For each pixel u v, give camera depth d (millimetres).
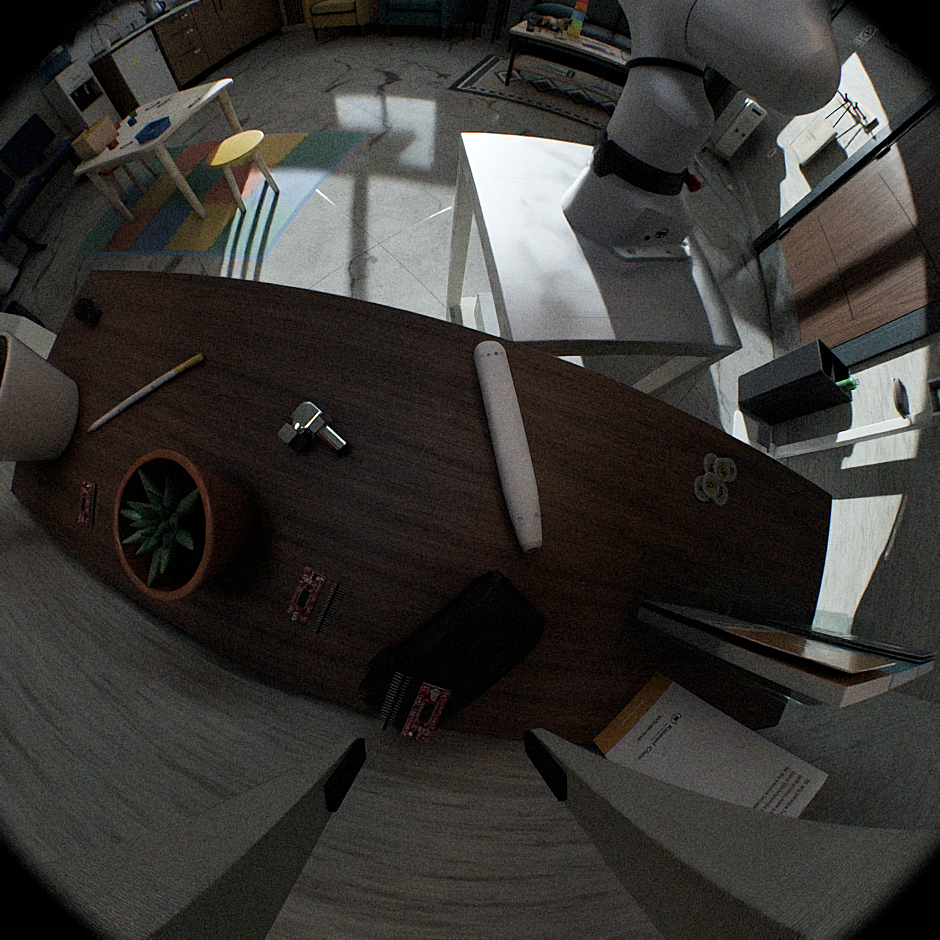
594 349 402
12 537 161
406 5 1041
